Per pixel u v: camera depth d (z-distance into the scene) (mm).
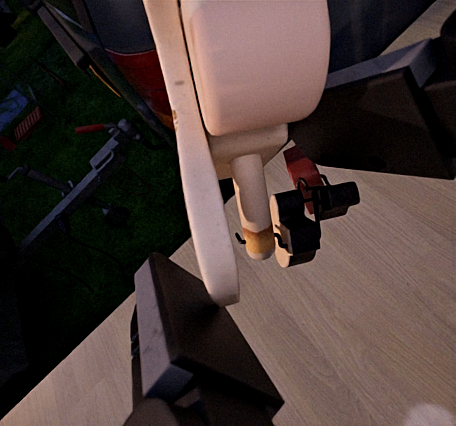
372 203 384
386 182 386
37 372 1598
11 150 2811
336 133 56
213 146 58
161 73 466
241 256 438
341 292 360
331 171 426
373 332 330
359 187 399
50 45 3384
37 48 3464
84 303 1643
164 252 1520
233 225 464
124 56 466
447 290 316
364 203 388
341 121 52
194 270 464
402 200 369
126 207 1764
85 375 480
